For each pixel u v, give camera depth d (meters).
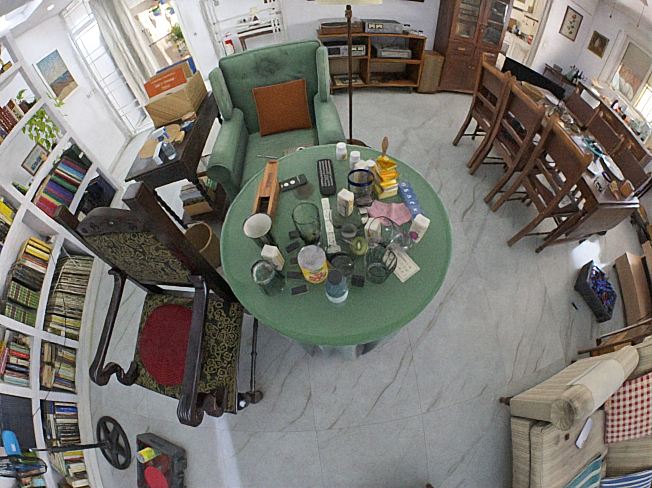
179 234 0.615
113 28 1.090
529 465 0.646
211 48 2.740
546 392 0.771
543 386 0.869
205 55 2.825
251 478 0.974
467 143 2.027
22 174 0.909
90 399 1.119
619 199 0.783
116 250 0.625
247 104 1.429
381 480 0.950
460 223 1.624
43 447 0.446
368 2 0.784
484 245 1.535
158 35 2.651
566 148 0.825
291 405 1.184
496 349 1.221
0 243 0.547
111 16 0.945
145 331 0.866
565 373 0.872
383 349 1.296
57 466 0.478
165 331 0.868
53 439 0.589
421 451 1.010
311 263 0.644
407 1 1.604
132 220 0.512
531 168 1.185
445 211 0.811
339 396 1.196
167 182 1.158
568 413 0.514
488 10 1.316
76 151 1.267
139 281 0.903
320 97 1.280
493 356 1.205
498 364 1.179
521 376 1.118
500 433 0.980
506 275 1.424
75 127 1.535
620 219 0.949
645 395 0.329
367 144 2.034
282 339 1.354
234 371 0.889
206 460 1.014
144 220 0.502
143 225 0.530
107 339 0.691
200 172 1.714
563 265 1.407
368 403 1.168
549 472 0.508
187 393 0.595
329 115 1.239
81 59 1.220
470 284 1.421
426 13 1.721
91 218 0.495
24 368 0.608
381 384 1.210
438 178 1.821
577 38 1.273
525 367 1.139
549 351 1.151
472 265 1.477
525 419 0.799
